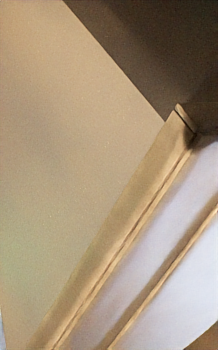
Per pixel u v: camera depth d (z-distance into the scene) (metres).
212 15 0.384
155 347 0.375
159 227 0.268
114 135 0.298
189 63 0.318
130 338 0.341
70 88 0.321
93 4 0.338
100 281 0.281
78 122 0.317
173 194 0.253
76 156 0.320
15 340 0.373
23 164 0.358
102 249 0.275
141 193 0.255
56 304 0.303
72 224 0.325
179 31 0.344
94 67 0.315
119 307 0.309
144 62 0.310
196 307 0.360
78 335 0.308
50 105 0.335
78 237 0.321
